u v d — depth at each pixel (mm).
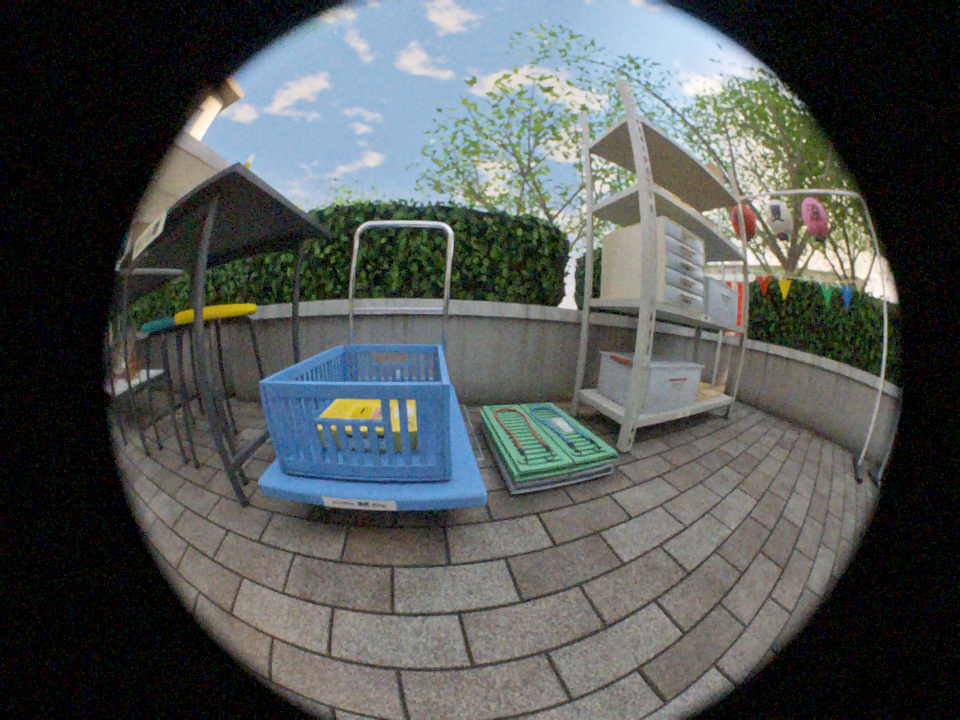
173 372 511
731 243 724
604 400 895
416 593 259
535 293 1120
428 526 419
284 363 815
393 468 326
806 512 209
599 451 607
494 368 1085
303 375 379
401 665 123
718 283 762
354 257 679
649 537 374
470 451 460
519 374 1123
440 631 198
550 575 317
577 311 1130
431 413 588
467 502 338
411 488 332
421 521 427
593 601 252
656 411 775
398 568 301
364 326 898
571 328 1145
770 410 968
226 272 675
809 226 365
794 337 811
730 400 934
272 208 324
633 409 689
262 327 747
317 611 159
